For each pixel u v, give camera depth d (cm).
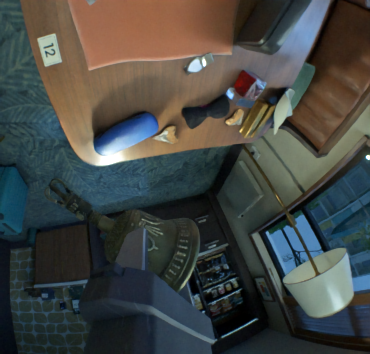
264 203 146.8
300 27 22.6
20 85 57.5
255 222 165.0
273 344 110.1
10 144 80.3
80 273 157.9
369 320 43.6
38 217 163.5
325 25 41.8
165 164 168.3
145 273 8.0
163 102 32.6
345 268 47.3
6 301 124.0
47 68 17.8
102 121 31.0
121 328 5.6
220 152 182.2
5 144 77.8
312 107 67.6
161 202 237.5
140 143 40.0
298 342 92.0
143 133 33.2
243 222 188.3
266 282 150.7
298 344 89.1
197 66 27.4
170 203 240.8
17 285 152.9
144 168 162.3
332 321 71.8
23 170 103.0
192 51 24.9
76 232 186.4
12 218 80.5
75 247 174.9
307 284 52.9
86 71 21.5
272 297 140.2
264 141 131.8
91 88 24.4
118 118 31.9
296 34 24.2
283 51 28.0
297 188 106.6
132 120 31.1
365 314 47.2
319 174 86.5
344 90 48.7
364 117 50.8
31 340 109.0
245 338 132.2
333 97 55.0
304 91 63.3
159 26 19.6
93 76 22.8
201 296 171.3
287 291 132.7
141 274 7.9
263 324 142.2
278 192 126.9
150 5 16.3
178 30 20.9
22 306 136.4
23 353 88.9
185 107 35.5
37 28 12.1
